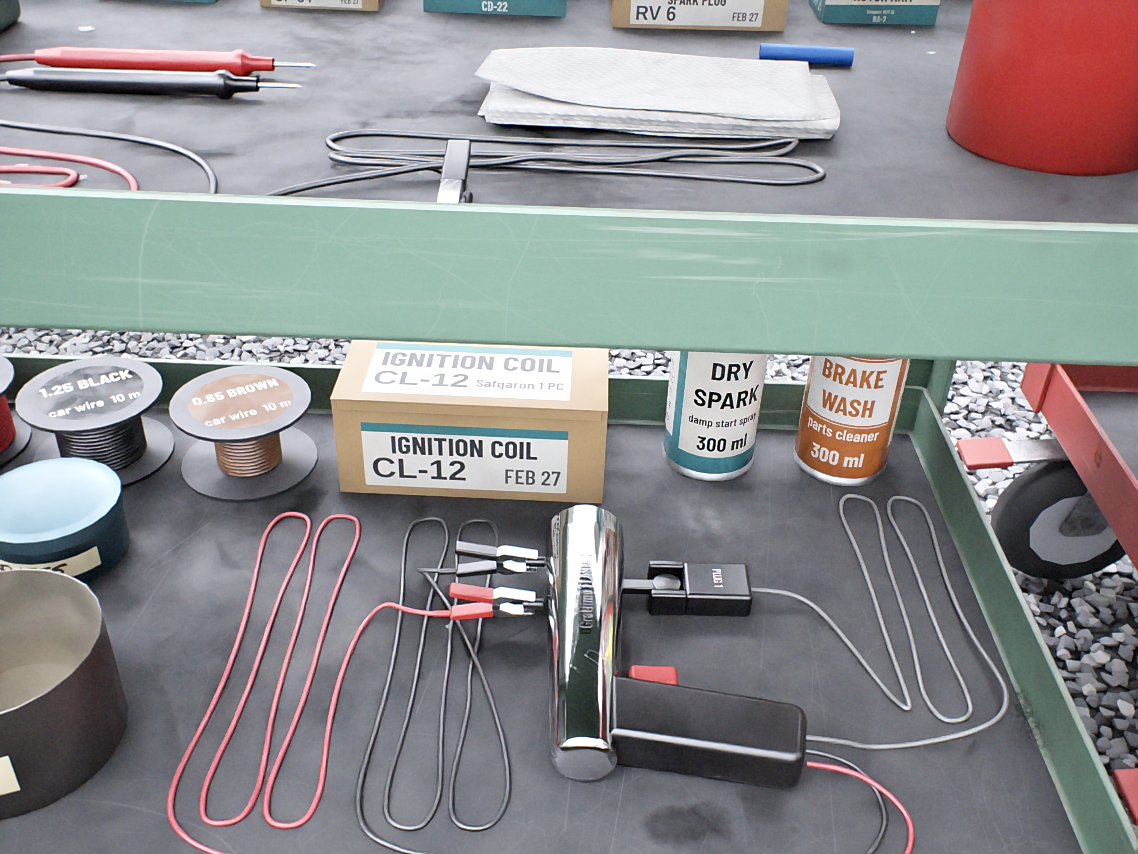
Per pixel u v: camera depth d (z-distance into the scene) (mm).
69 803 562
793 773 565
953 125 477
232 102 492
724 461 786
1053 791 585
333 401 731
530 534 741
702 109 465
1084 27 419
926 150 469
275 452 784
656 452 821
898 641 670
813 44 592
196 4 619
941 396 801
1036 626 628
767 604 693
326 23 598
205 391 776
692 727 571
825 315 328
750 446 793
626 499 774
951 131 479
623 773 585
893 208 419
